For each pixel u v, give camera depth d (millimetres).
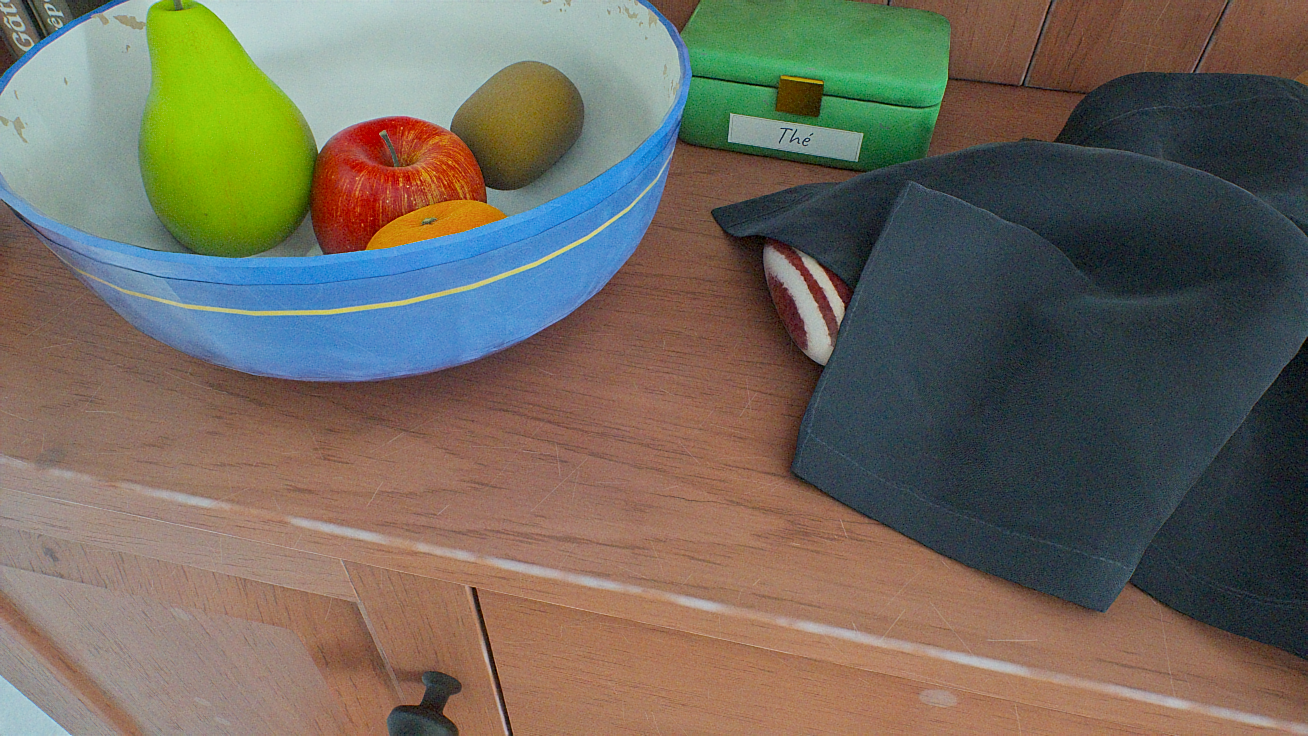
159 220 370
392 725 386
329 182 342
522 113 381
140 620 445
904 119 453
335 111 440
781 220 396
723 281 411
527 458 331
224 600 410
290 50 425
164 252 239
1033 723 317
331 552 317
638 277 412
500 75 394
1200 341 306
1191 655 278
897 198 355
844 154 475
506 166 385
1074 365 321
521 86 386
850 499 316
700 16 490
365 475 323
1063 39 537
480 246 254
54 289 397
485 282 268
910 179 389
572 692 388
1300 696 269
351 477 322
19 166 298
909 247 354
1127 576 287
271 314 255
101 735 619
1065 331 333
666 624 300
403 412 346
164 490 316
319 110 437
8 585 459
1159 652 278
